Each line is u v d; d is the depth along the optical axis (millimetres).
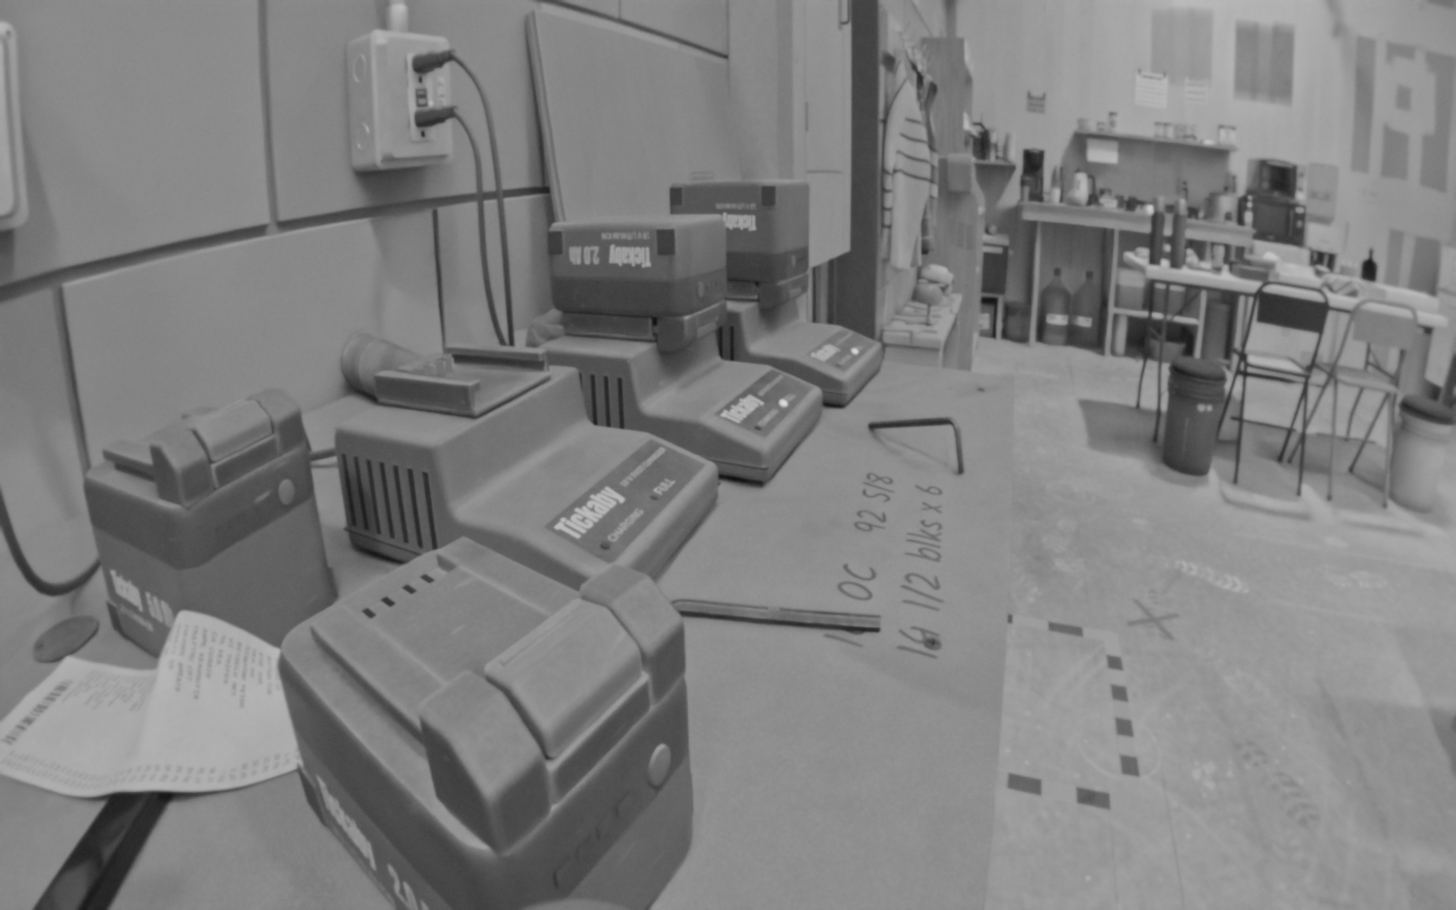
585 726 137
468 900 121
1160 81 4648
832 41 1544
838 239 1718
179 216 427
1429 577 1861
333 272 578
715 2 1275
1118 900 1103
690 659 262
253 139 481
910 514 367
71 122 334
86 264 365
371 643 157
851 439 471
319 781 167
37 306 327
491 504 304
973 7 5174
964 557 324
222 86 446
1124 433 3376
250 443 234
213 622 216
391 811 135
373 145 563
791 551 336
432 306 704
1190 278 2929
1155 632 1838
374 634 161
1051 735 1525
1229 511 2501
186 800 178
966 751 211
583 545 282
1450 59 3414
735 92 1361
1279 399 3920
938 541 338
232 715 213
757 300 579
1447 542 2059
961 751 211
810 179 1455
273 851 168
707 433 406
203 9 417
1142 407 3771
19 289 318
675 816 169
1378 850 1018
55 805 161
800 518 367
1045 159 5220
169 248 429
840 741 220
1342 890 973
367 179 602
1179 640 1788
